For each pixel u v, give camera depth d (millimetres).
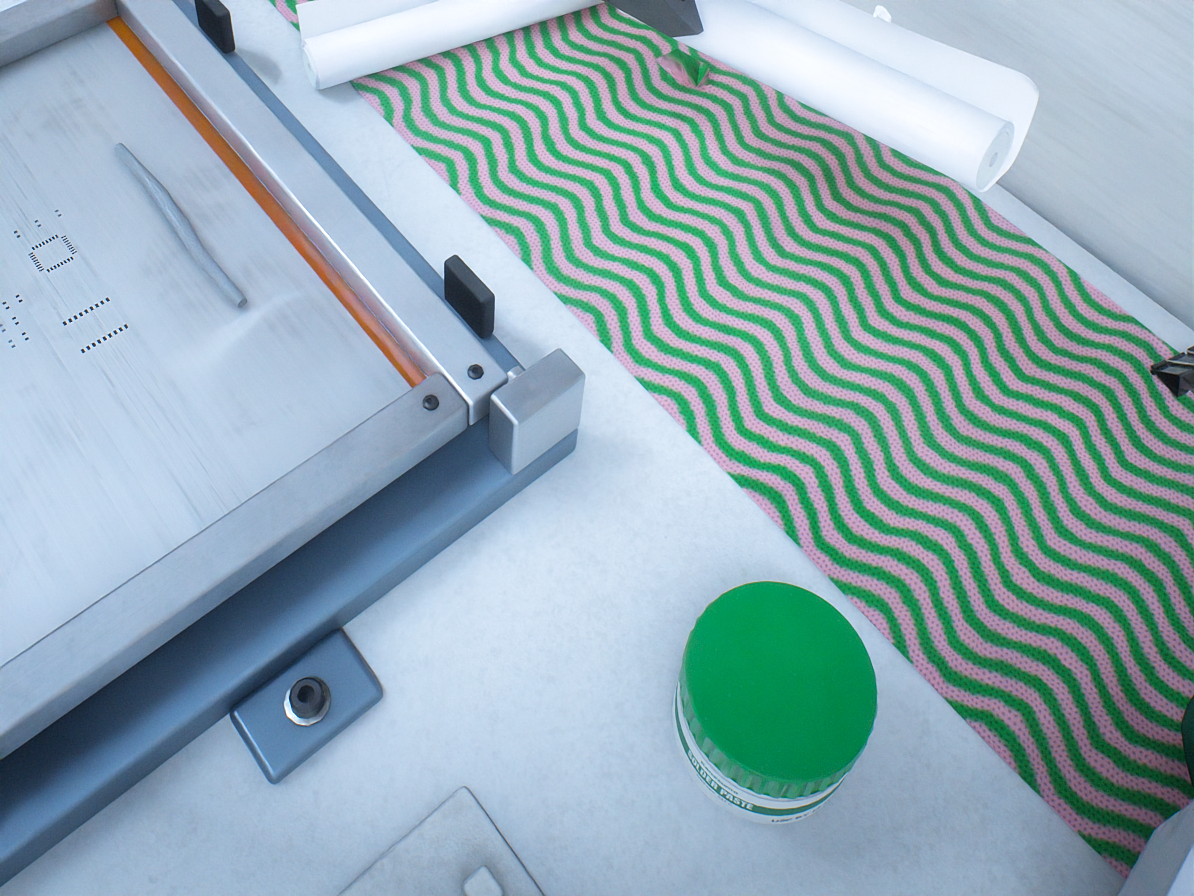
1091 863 482
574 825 482
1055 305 661
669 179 708
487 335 606
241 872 466
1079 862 483
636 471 585
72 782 466
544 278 657
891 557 561
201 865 467
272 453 543
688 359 627
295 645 507
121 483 530
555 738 504
